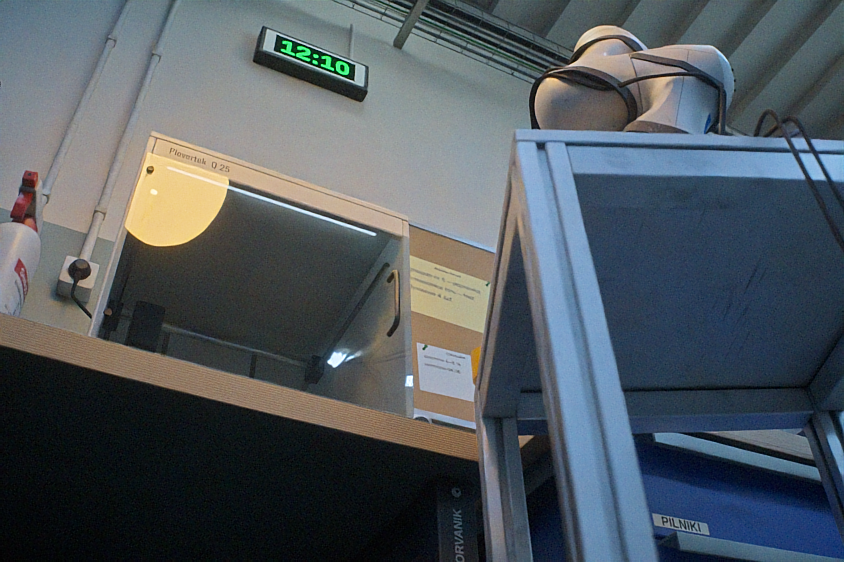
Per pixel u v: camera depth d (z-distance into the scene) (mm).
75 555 1101
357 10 2635
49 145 1755
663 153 661
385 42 2697
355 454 907
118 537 1056
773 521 1063
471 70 2845
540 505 1104
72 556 1103
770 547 1027
